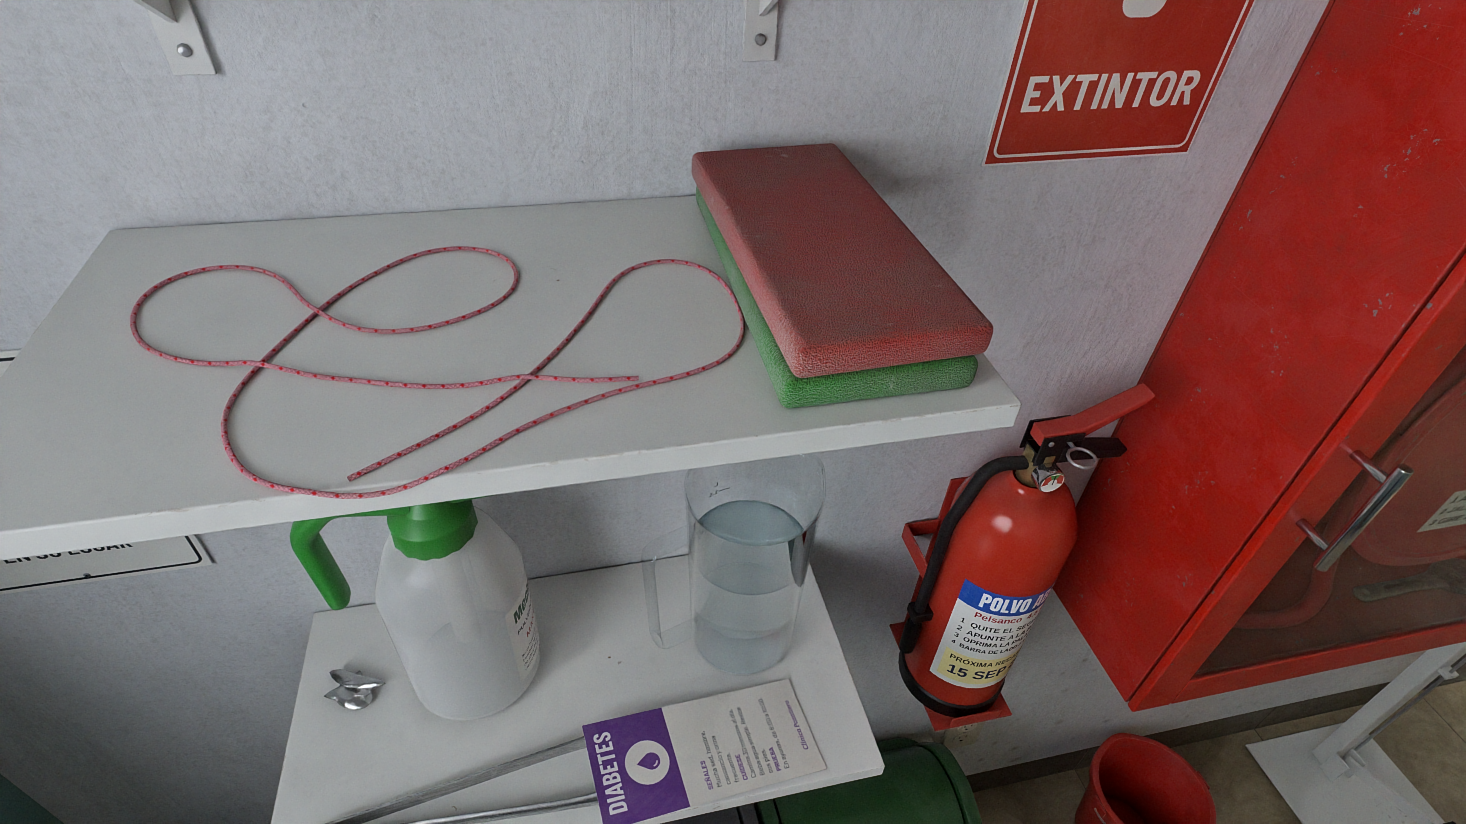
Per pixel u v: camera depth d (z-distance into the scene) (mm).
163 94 493
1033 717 1465
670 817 700
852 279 448
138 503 357
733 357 459
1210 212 751
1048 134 651
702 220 584
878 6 556
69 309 465
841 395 424
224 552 751
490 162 566
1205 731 1732
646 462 402
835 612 1071
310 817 679
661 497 840
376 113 527
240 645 842
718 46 549
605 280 516
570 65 535
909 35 575
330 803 688
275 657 868
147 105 495
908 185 656
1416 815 1552
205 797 1015
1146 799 1609
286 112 515
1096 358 850
